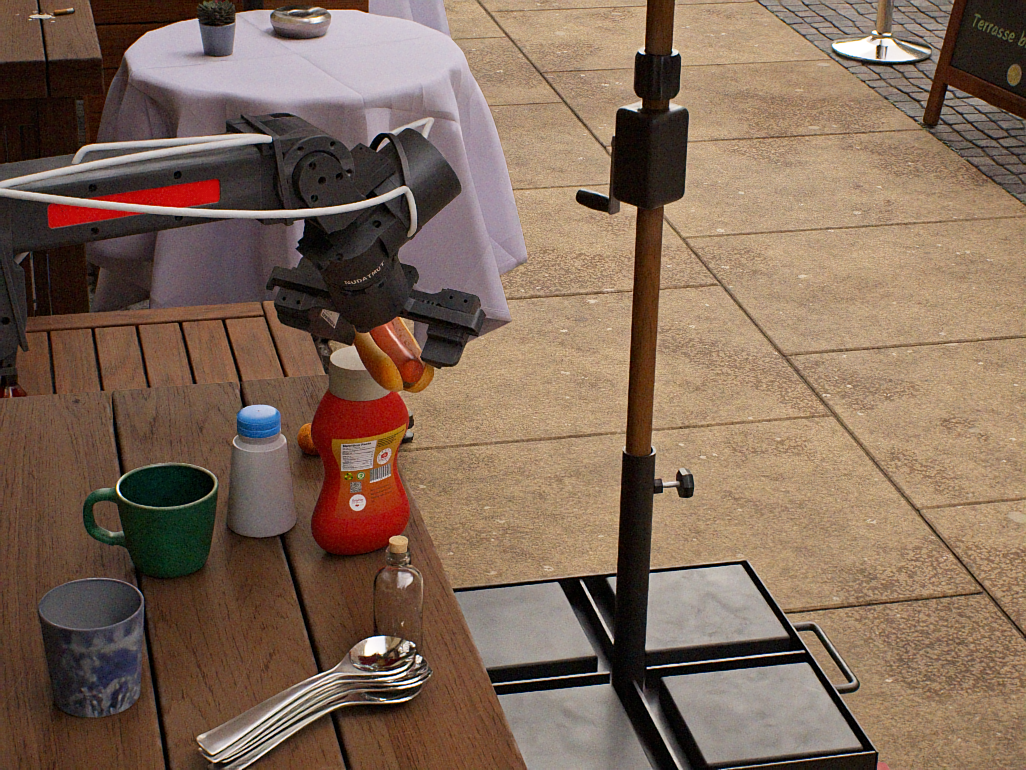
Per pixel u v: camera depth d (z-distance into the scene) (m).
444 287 3.969
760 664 3.226
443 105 3.863
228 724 1.599
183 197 1.454
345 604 1.811
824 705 3.092
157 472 1.873
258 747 1.602
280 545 1.904
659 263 2.904
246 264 3.901
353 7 4.758
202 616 1.788
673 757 2.975
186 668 1.715
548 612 3.313
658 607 3.334
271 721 1.602
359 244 1.538
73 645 1.614
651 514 3.060
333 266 1.545
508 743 1.628
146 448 2.072
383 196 1.479
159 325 3.275
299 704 1.616
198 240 3.816
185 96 3.760
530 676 3.186
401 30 4.147
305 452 2.059
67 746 1.612
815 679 3.155
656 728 3.041
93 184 1.418
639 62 2.785
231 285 3.942
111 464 2.039
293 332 3.256
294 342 3.222
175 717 1.651
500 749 1.620
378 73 3.891
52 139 3.382
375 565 1.873
